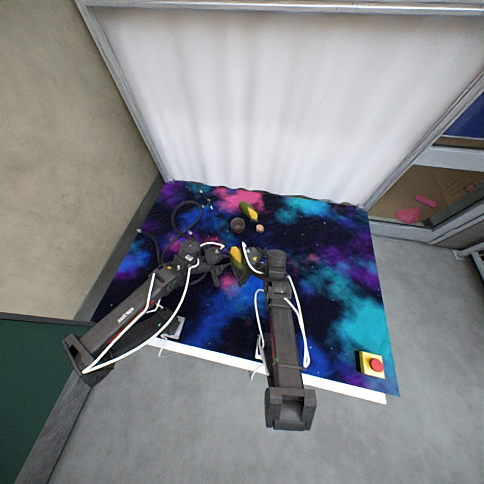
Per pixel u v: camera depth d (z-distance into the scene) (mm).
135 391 1367
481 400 1310
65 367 1138
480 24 483
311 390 346
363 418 1274
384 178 907
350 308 814
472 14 444
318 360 722
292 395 344
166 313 685
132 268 925
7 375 857
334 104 694
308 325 784
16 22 698
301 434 1240
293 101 713
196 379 1397
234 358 732
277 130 829
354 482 1132
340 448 1204
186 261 556
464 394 1328
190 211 1097
